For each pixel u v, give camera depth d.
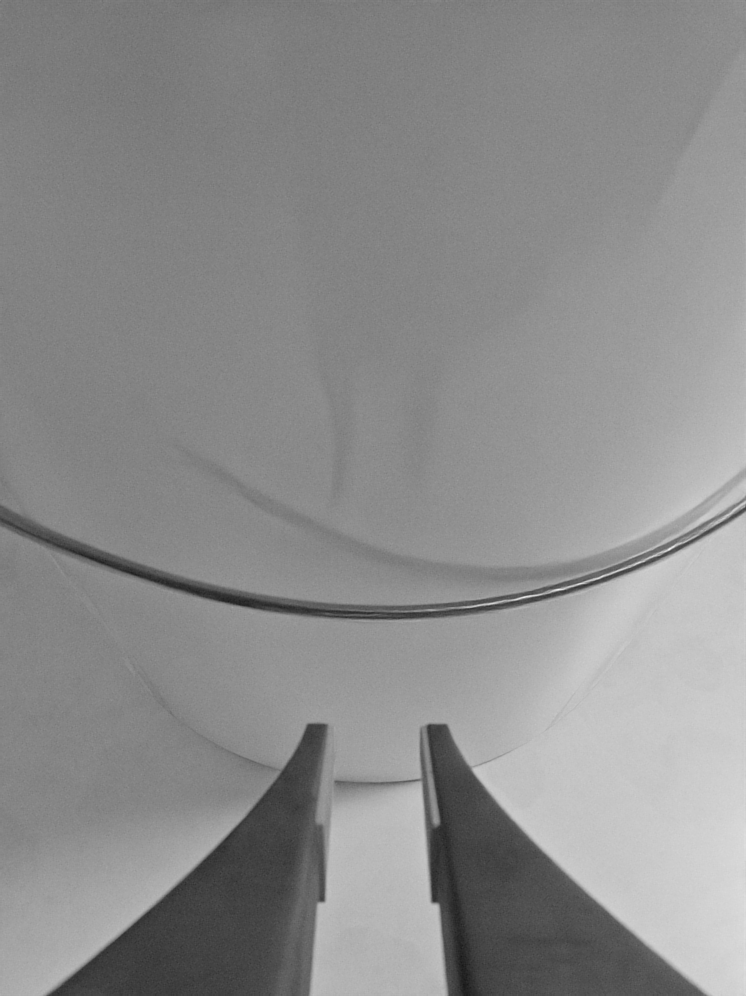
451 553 0.145
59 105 0.081
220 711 0.239
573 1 0.069
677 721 0.287
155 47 0.074
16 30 0.075
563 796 0.271
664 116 0.079
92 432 0.131
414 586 0.155
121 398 0.120
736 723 0.286
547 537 0.146
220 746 0.277
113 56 0.075
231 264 0.093
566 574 0.162
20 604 0.312
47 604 0.312
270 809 0.118
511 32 0.070
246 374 0.108
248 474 0.128
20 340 0.118
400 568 0.149
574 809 0.269
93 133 0.083
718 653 0.302
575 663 0.219
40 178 0.089
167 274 0.096
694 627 0.308
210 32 0.072
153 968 0.088
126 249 0.095
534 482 0.130
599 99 0.076
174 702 0.260
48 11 0.073
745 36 0.073
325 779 0.128
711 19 0.071
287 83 0.075
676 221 0.090
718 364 0.116
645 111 0.078
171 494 0.139
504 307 0.097
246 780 0.273
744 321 0.109
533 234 0.088
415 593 0.158
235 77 0.075
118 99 0.079
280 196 0.085
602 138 0.080
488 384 0.108
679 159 0.083
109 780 0.273
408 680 0.195
